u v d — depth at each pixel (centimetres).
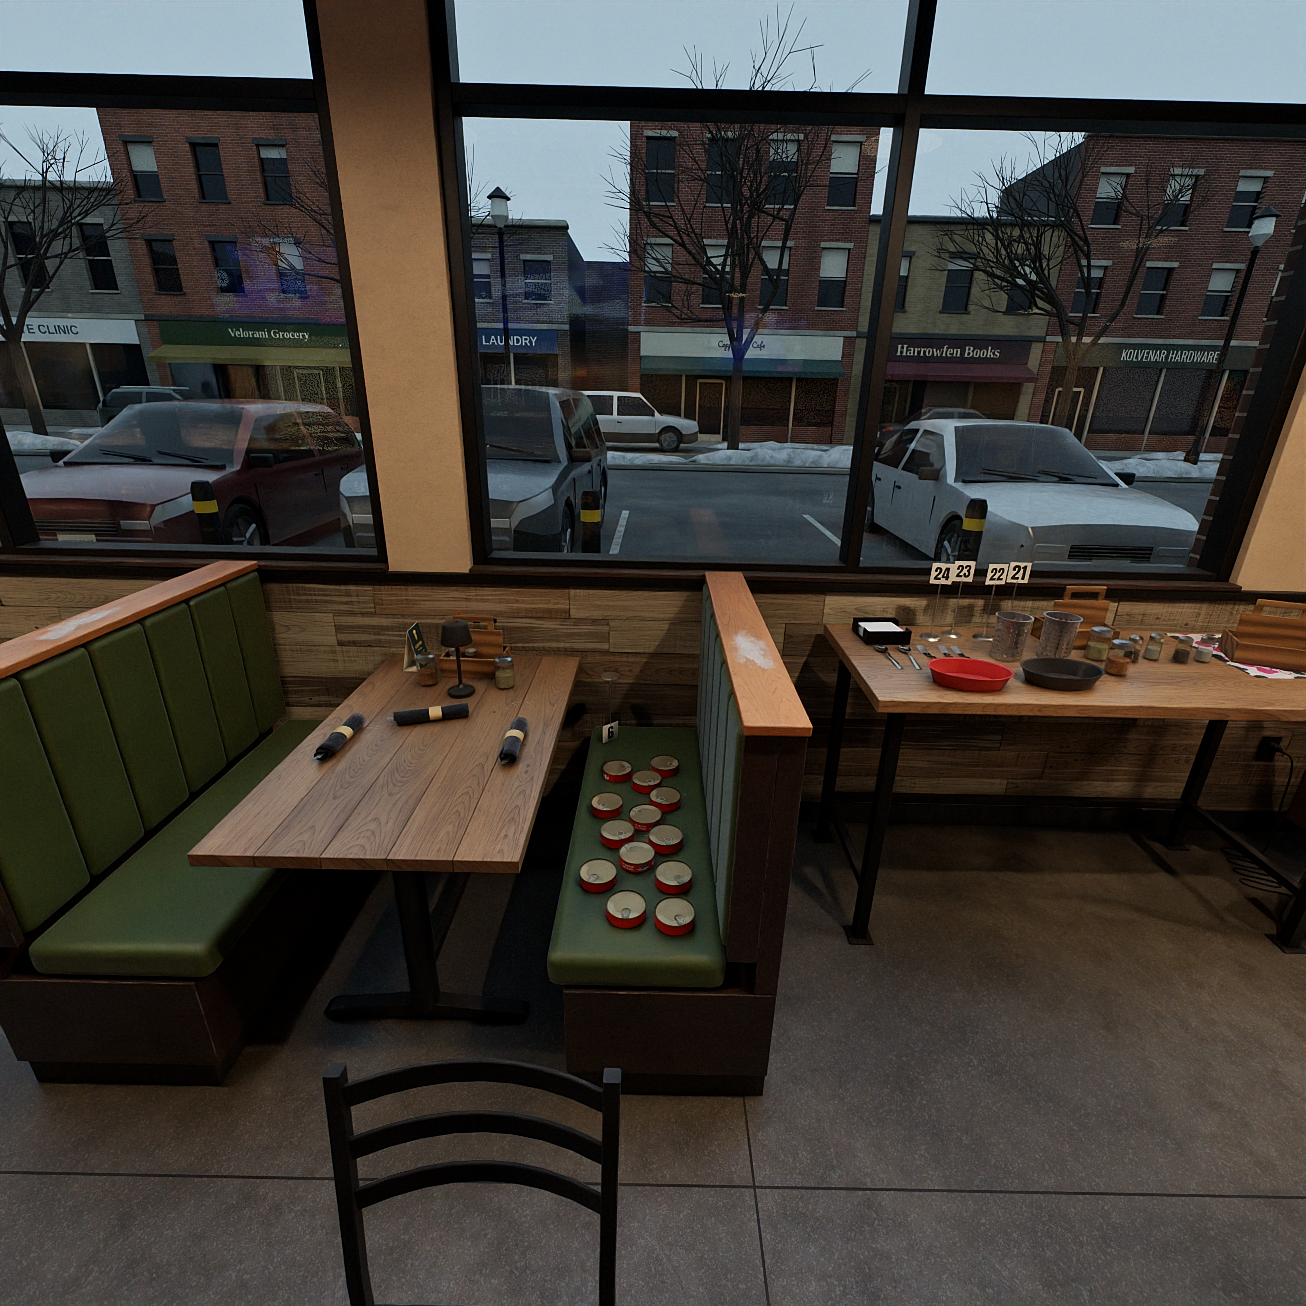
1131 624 245.9
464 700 210.0
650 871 179.0
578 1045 160.1
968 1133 161.8
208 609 209.5
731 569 243.3
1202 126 196.5
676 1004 155.0
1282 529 233.8
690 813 204.2
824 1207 146.3
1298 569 239.1
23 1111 161.7
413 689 216.8
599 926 160.1
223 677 217.6
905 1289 133.1
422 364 215.5
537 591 242.5
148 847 183.7
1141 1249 140.3
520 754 179.6
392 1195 92.7
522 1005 188.6
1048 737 263.8
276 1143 156.1
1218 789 272.2
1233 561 241.2
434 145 193.7
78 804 163.5
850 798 261.3
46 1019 157.8
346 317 213.2
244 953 172.5
